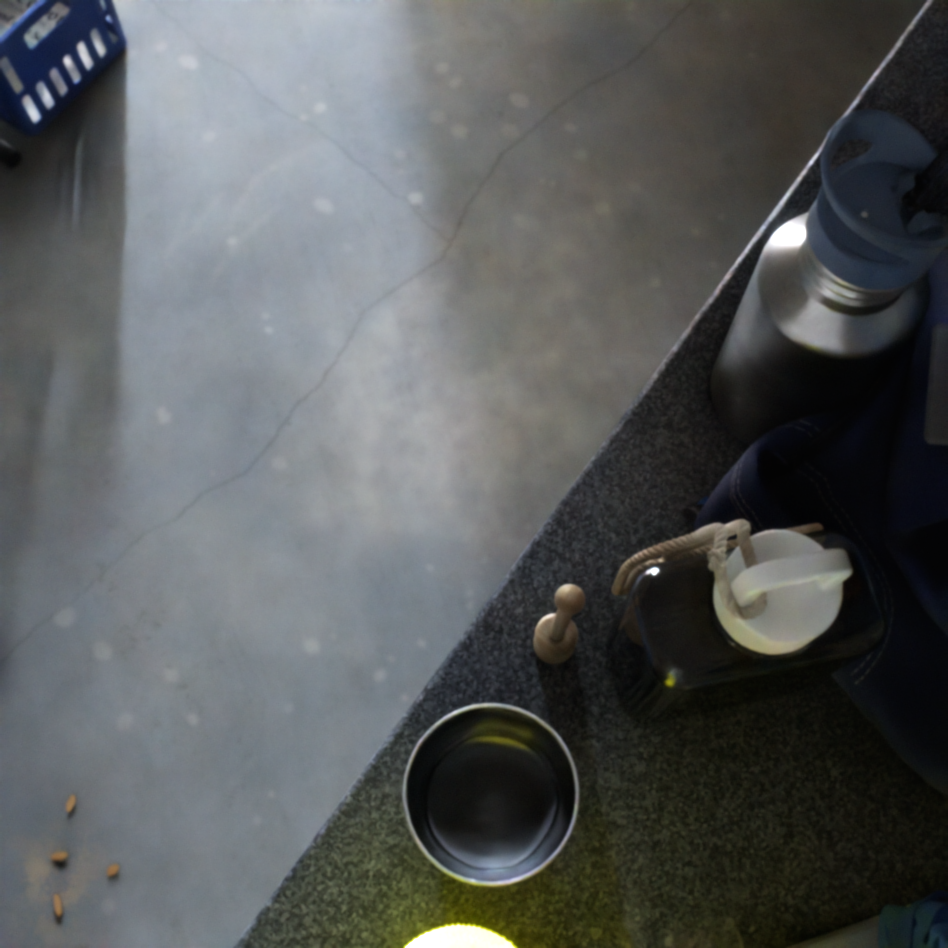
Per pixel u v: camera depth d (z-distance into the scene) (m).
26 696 1.428
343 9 1.782
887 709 0.492
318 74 1.741
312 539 1.494
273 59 1.751
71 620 1.460
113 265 1.633
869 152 0.424
